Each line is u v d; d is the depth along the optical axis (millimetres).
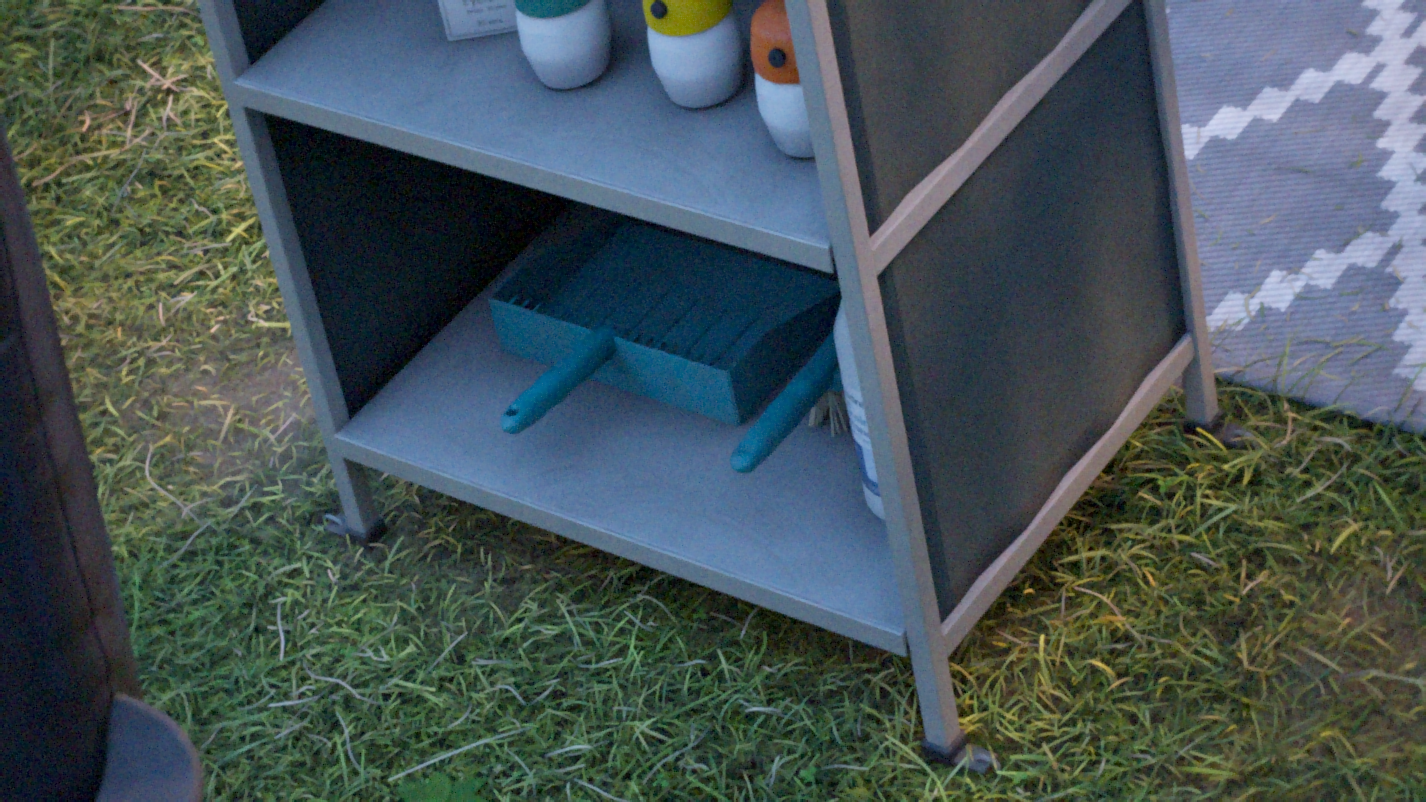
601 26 2647
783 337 2879
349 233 2936
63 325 3341
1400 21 3292
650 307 2992
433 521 3018
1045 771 2661
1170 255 2812
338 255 2933
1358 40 3281
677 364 2862
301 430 3144
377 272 2972
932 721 2678
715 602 2883
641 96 2643
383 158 2953
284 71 2770
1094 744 2678
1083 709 2708
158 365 3279
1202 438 2907
